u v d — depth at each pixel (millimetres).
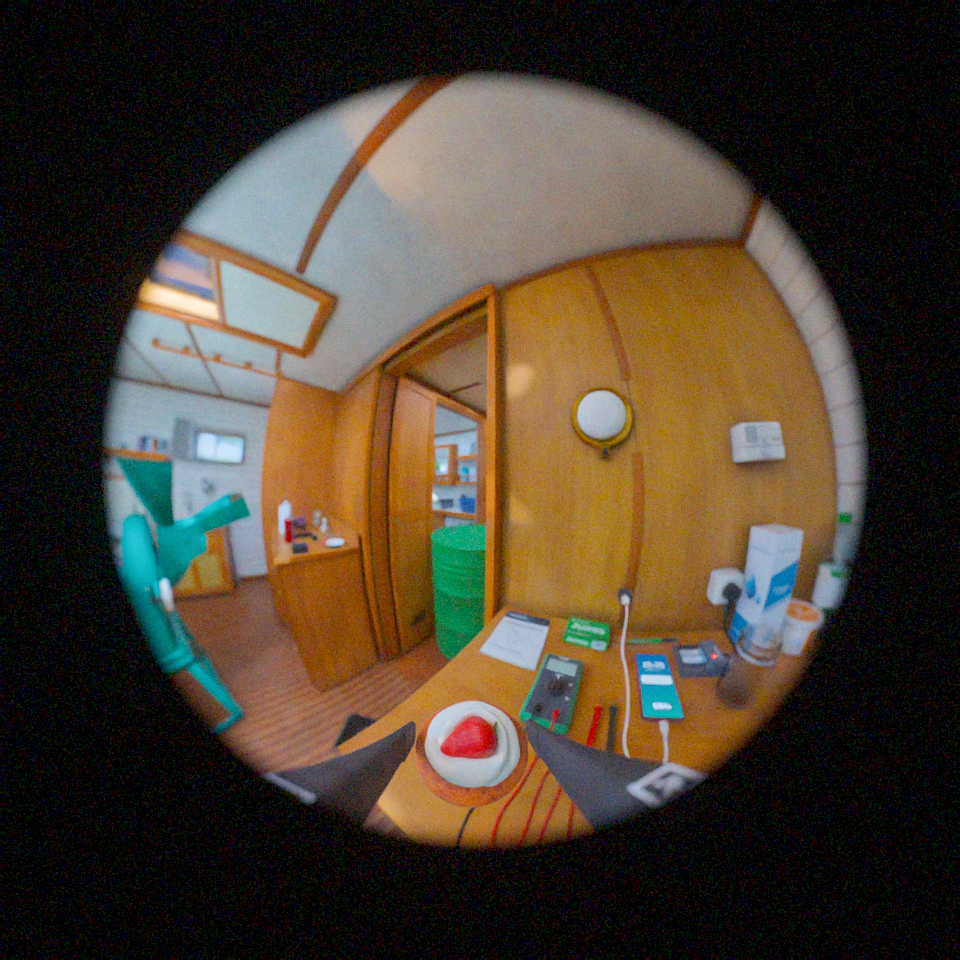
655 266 302
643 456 347
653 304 323
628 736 81
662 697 112
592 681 196
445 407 1657
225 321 360
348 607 762
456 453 2934
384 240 364
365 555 886
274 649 557
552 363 479
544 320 498
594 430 379
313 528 1074
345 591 772
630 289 354
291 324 581
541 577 442
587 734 104
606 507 382
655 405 335
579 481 422
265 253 231
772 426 149
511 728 60
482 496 2037
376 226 311
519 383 529
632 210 218
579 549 403
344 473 1131
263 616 759
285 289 398
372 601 855
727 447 236
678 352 299
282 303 451
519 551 484
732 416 229
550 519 450
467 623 931
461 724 59
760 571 128
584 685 192
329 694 462
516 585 475
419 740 51
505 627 374
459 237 394
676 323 294
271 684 336
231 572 846
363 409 1034
